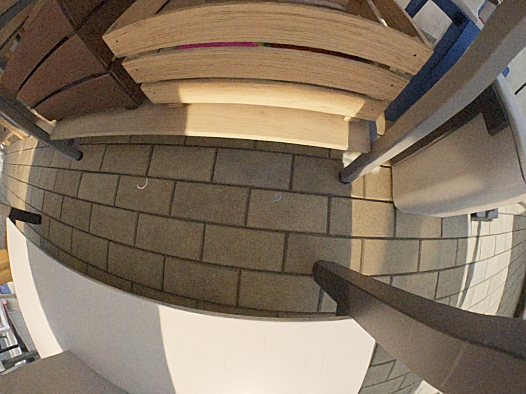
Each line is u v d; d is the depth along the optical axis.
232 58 0.208
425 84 0.349
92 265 0.439
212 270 0.440
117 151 0.508
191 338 0.201
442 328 0.070
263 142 0.507
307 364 0.192
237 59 0.210
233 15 0.147
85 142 0.521
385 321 0.136
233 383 0.185
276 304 0.423
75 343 0.176
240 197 0.477
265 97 0.283
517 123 0.074
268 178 0.486
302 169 0.491
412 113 0.199
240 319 0.208
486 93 0.129
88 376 0.127
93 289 0.209
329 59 0.193
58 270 0.211
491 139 0.148
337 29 0.149
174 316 0.207
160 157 0.501
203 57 0.206
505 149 0.116
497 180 0.145
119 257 0.443
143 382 0.175
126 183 0.486
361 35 0.149
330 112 0.298
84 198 0.477
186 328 0.204
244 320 0.207
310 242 0.453
